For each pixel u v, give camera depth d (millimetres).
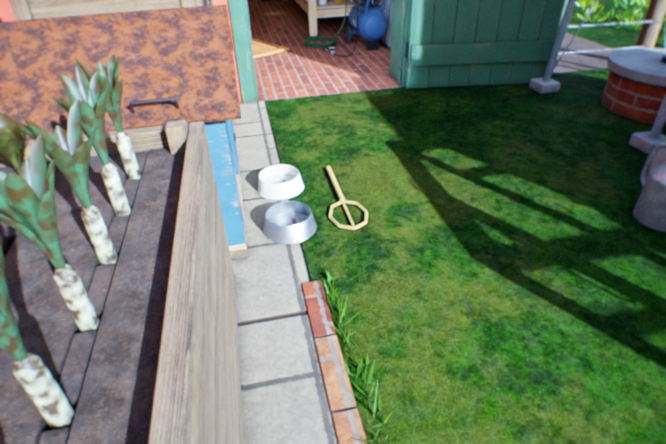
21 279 763
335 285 1473
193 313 639
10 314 450
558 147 2261
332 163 2181
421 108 2746
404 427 1062
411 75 2980
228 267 1322
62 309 702
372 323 1334
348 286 1468
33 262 801
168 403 510
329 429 1064
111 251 798
